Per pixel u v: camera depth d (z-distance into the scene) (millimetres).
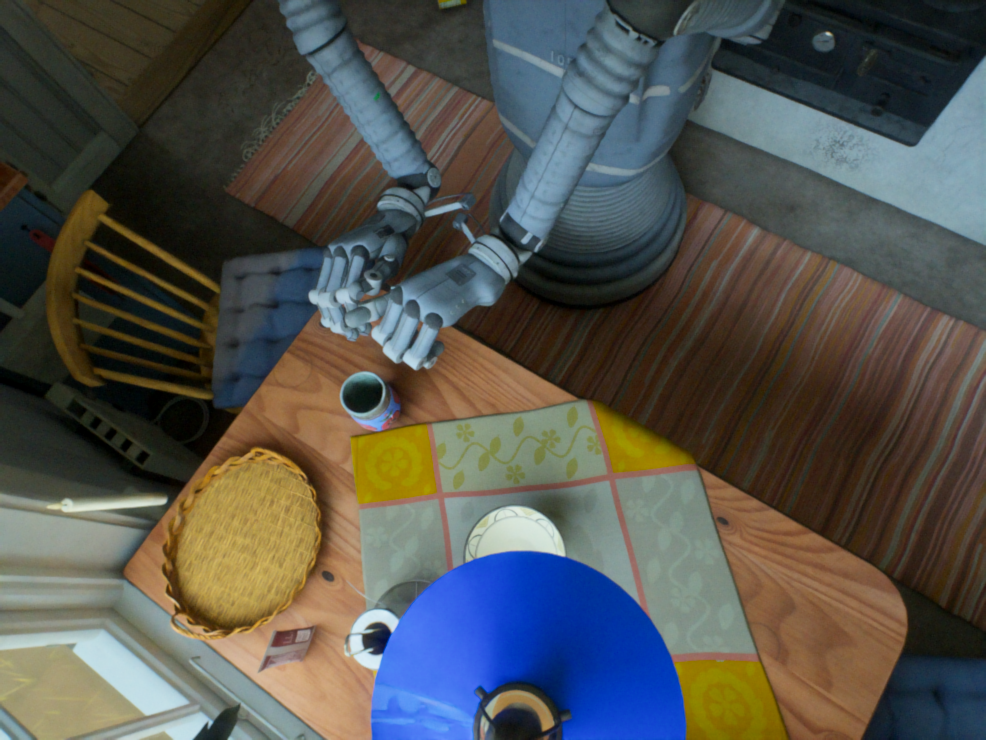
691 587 1040
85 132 2274
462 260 1056
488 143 2243
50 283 1250
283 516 1141
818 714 968
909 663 1199
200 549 1138
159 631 1123
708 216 2071
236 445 1196
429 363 1056
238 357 1523
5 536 912
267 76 2446
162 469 1515
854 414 1834
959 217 1922
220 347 1539
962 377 1834
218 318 1575
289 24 1016
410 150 1161
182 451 1740
